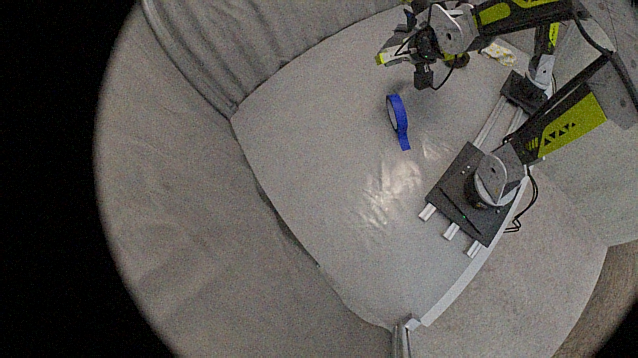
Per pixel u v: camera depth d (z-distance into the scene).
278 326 0.119
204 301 0.064
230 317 0.077
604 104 0.062
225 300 0.089
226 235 0.184
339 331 0.199
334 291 0.308
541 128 0.141
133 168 0.053
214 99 0.458
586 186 0.842
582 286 0.636
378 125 0.489
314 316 0.190
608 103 0.057
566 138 0.112
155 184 0.091
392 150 0.455
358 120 0.500
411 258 0.343
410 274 0.328
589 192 0.830
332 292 0.298
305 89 0.576
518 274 0.904
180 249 0.082
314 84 0.582
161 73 0.159
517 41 0.638
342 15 0.708
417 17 0.246
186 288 0.054
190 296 0.052
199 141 0.252
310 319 0.177
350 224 0.382
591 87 0.070
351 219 0.387
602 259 0.665
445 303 0.292
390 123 0.490
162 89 0.157
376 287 0.319
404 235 0.366
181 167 0.165
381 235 0.369
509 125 0.463
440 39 0.229
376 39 0.687
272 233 0.329
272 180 0.436
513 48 0.664
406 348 0.175
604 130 0.526
